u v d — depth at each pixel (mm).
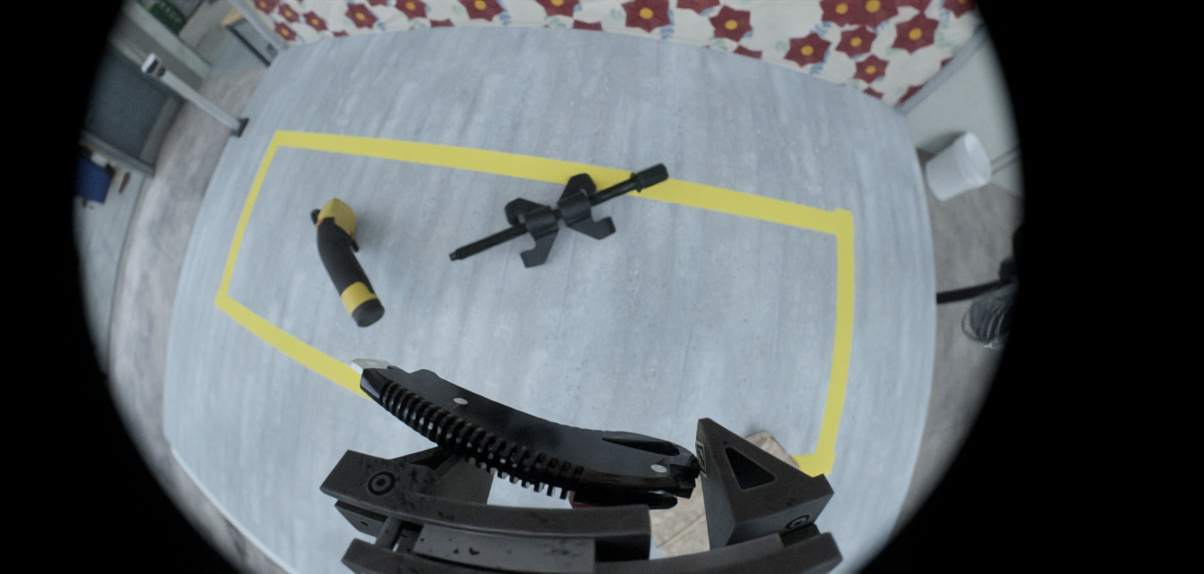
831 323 359
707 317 391
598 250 437
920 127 1076
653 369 379
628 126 494
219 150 1831
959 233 1023
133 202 1963
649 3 480
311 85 631
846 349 342
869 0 300
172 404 405
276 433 383
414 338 423
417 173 508
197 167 1832
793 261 397
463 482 80
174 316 481
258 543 296
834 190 421
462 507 55
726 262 411
